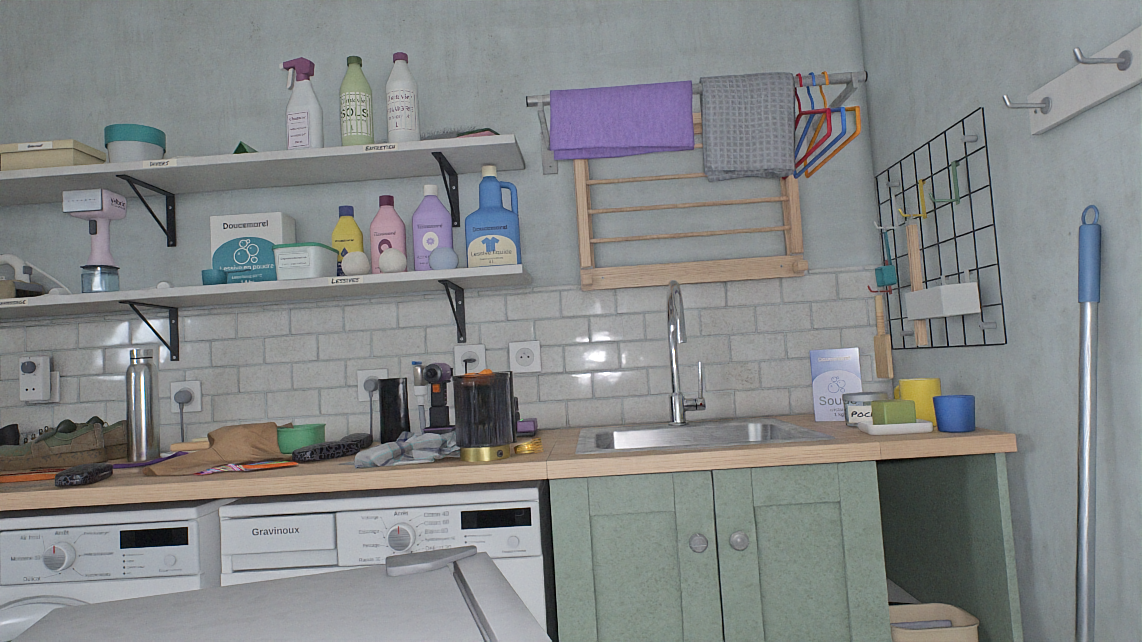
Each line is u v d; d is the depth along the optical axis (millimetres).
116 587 1359
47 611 1326
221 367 2016
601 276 1976
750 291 1979
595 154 1745
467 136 1834
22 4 2101
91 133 2071
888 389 1951
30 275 2051
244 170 1865
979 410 1515
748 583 1321
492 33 2049
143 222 2049
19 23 2098
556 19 2046
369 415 1993
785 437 1615
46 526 1370
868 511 1322
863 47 2001
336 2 2070
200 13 2082
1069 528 1245
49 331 2037
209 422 2008
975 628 1377
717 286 1983
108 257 1884
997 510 1345
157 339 2025
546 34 2044
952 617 1474
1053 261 1242
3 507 1355
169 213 2043
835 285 1972
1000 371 1427
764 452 1315
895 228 1789
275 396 2004
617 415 1970
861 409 1536
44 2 2100
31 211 2062
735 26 2027
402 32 2058
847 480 1327
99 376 2025
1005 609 1340
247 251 1915
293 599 732
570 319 1990
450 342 1997
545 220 2011
